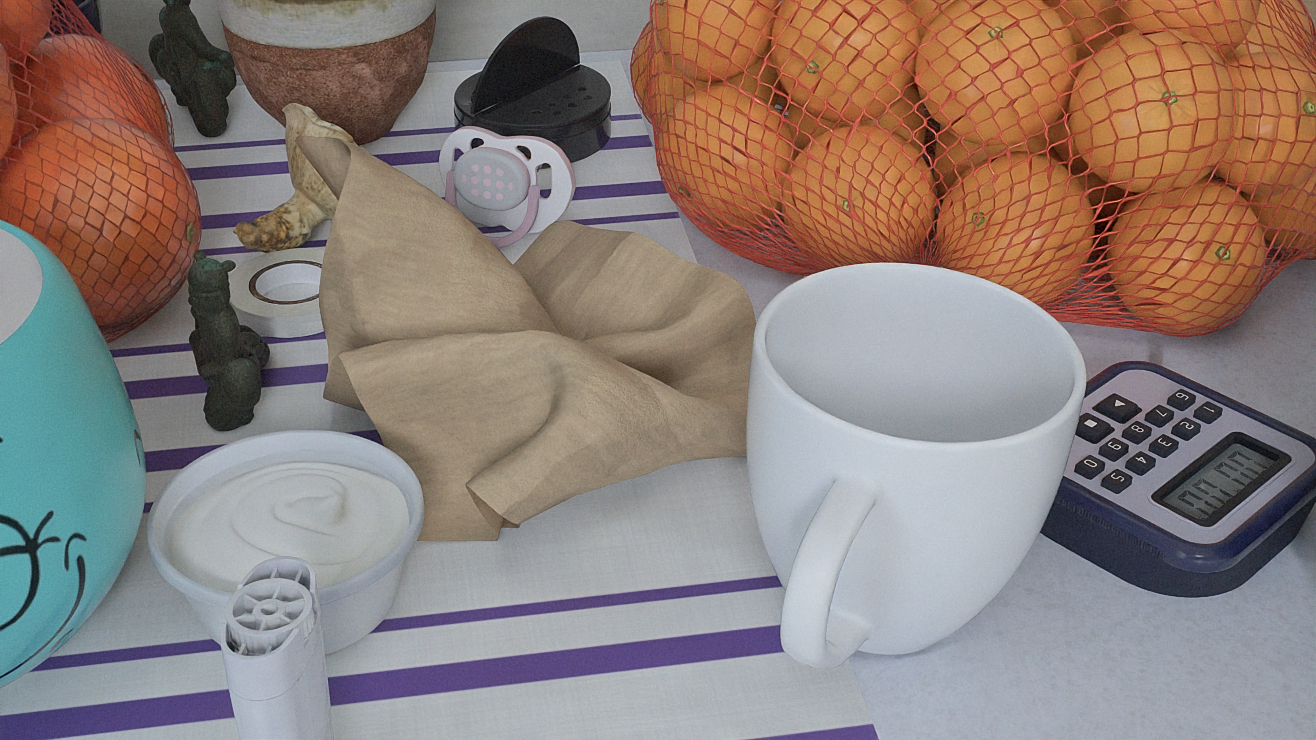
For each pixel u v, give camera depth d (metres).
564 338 0.514
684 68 0.653
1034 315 0.470
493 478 0.491
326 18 0.673
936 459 0.417
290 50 0.681
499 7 0.894
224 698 0.465
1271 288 0.645
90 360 0.437
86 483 0.430
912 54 0.597
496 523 0.512
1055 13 0.601
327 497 0.493
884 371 0.502
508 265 0.567
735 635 0.487
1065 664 0.480
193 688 0.468
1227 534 0.495
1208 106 0.561
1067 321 0.615
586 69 0.748
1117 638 0.489
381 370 0.511
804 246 0.631
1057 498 0.514
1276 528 0.505
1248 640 0.489
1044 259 0.594
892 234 0.617
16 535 0.414
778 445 0.440
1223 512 0.503
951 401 0.501
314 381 0.588
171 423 0.567
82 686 0.468
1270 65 0.586
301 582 0.410
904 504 0.426
